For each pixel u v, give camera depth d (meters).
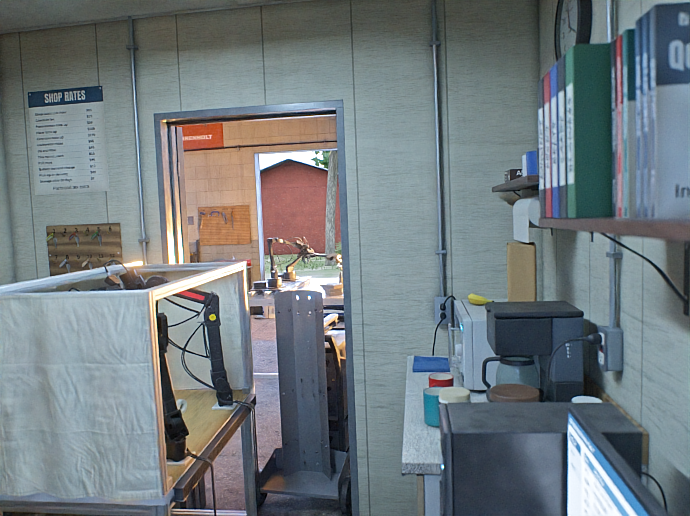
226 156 8.640
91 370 1.443
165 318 1.718
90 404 1.454
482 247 2.370
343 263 2.455
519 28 2.274
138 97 2.519
